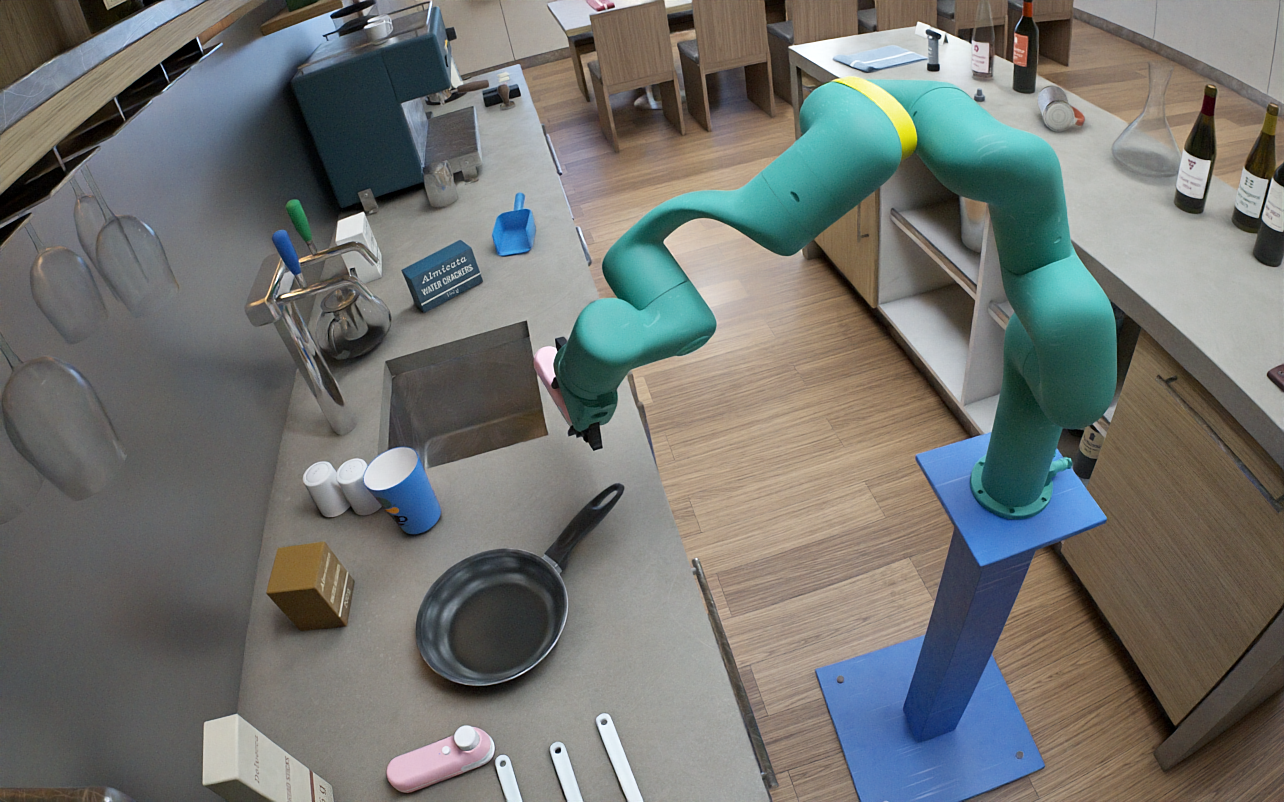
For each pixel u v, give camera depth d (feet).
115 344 2.711
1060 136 5.470
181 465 3.031
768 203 2.184
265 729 2.741
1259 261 3.779
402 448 3.455
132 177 3.084
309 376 3.882
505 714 2.678
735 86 15.894
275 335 4.568
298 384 4.674
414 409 4.946
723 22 12.629
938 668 4.173
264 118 5.180
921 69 7.061
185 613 2.703
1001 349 6.436
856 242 8.231
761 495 7.074
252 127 4.889
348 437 4.150
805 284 9.587
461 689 2.793
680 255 10.691
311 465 4.019
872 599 5.949
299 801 2.197
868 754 4.889
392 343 4.819
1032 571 5.753
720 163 12.855
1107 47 15.286
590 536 3.295
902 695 5.186
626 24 12.393
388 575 3.314
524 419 5.126
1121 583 4.585
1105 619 5.156
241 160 4.574
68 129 1.311
